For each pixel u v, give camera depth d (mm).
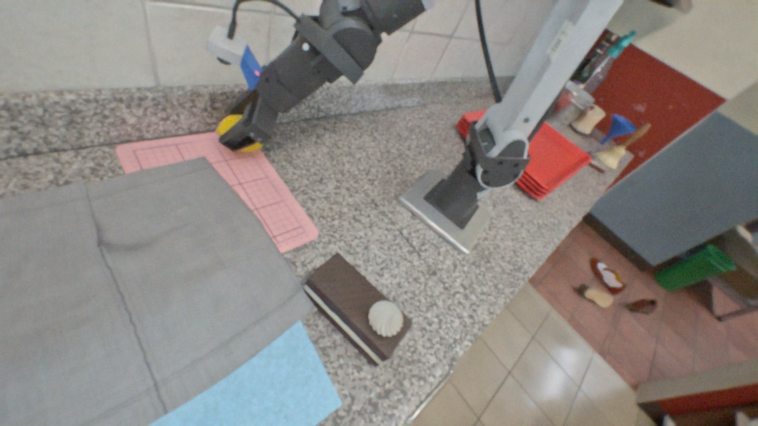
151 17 331
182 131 432
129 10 315
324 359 309
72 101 325
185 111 413
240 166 434
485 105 975
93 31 309
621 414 1454
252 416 257
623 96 1208
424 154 641
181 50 373
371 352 309
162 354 260
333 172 501
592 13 288
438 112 808
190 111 417
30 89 312
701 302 2422
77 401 223
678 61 1068
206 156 423
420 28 608
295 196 438
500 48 876
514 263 514
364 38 300
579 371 1533
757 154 1779
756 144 1770
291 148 503
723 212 1956
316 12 446
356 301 319
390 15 292
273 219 395
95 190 336
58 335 246
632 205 2305
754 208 1851
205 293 305
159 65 370
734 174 1871
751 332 2399
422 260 445
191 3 345
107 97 343
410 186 551
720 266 2066
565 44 310
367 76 618
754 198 1839
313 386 288
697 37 1018
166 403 241
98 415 223
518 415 1270
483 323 410
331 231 420
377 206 489
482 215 552
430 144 679
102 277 279
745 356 2149
